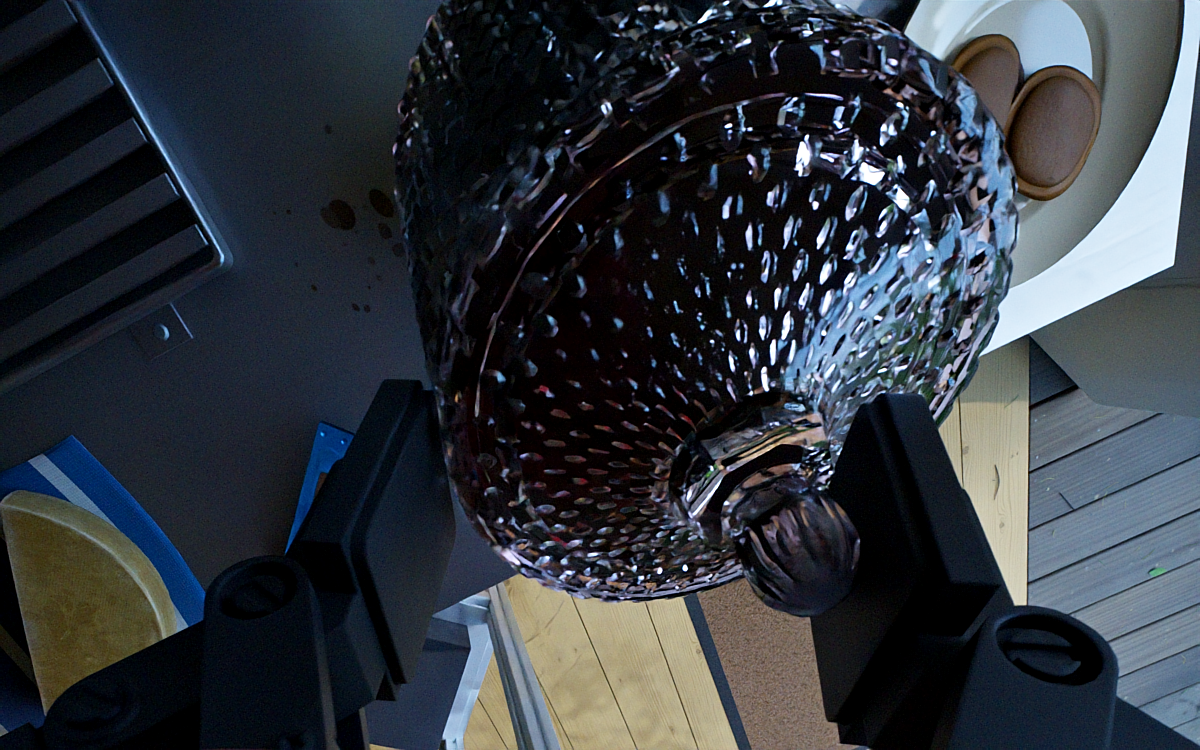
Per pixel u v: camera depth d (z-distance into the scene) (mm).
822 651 97
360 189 297
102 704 72
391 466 86
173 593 378
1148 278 908
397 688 101
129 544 349
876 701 82
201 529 363
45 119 255
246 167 287
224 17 262
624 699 1559
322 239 304
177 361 321
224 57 268
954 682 66
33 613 342
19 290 295
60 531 324
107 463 340
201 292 308
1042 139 309
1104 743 57
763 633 1512
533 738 825
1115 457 1413
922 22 283
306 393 336
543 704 916
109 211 272
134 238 291
